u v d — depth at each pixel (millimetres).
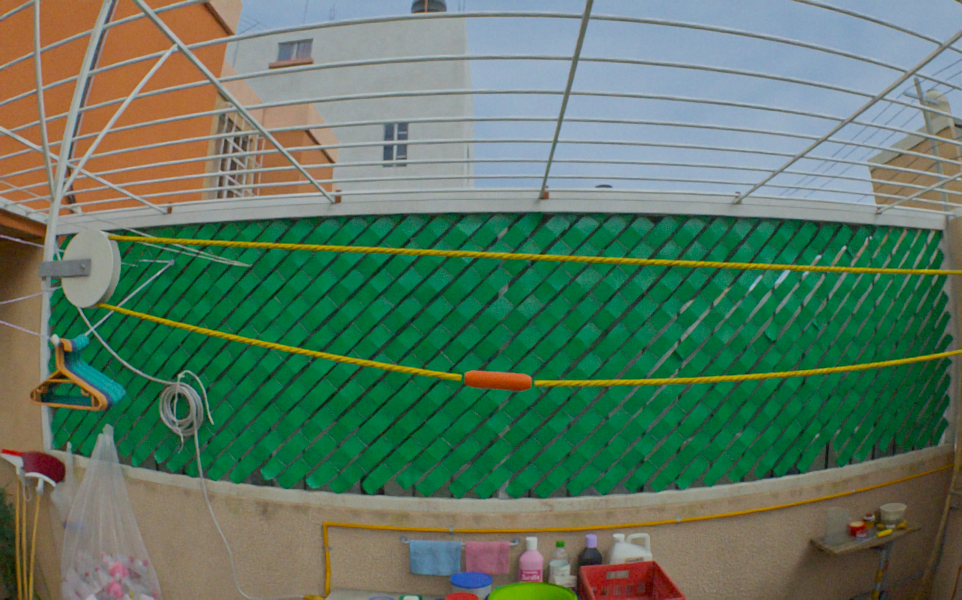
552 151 1696
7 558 1925
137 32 2911
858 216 2177
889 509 1977
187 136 3817
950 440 2025
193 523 2095
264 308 2221
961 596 1643
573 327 2178
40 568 2030
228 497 2107
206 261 2255
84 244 631
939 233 2178
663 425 2123
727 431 2117
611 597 1890
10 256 2278
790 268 608
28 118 2020
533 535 2062
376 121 1505
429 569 1989
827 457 2145
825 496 2016
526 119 1493
